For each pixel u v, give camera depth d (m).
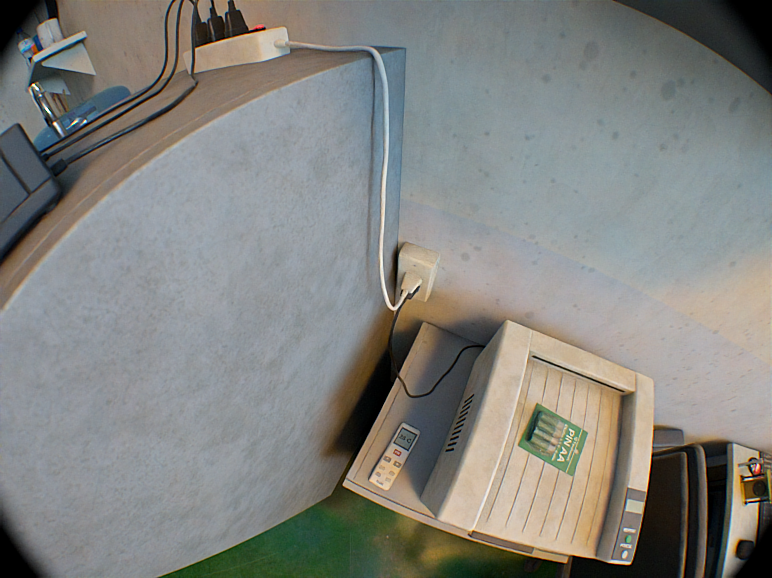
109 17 0.289
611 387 0.406
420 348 0.679
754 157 0.122
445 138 0.335
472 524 0.286
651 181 0.229
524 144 0.290
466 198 0.395
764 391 0.262
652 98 0.167
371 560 0.842
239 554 0.806
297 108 0.164
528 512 0.312
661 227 0.257
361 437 1.162
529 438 0.376
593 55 0.173
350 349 0.502
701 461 0.247
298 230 0.229
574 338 0.504
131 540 0.112
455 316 0.648
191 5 0.262
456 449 0.400
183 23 0.295
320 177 0.227
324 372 0.416
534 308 0.500
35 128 0.754
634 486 0.280
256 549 0.833
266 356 0.249
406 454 0.517
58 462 0.068
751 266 0.189
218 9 0.265
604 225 0.308
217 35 0.237
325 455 0.633
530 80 0.228
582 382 0.431
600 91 0.196
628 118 0.198
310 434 0.458
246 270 0.186
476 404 0.420
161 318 0.128
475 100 0.277
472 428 0.373
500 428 0.366
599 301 0.404
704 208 0.201
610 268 0.348
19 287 0.051
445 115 0.309
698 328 0.309
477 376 0.520
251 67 0.217
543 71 0.213
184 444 0.166
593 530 0.275
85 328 0.084
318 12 0.248
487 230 0.421
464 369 0.644
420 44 0.247
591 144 0.245
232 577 0.732
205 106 0.135
